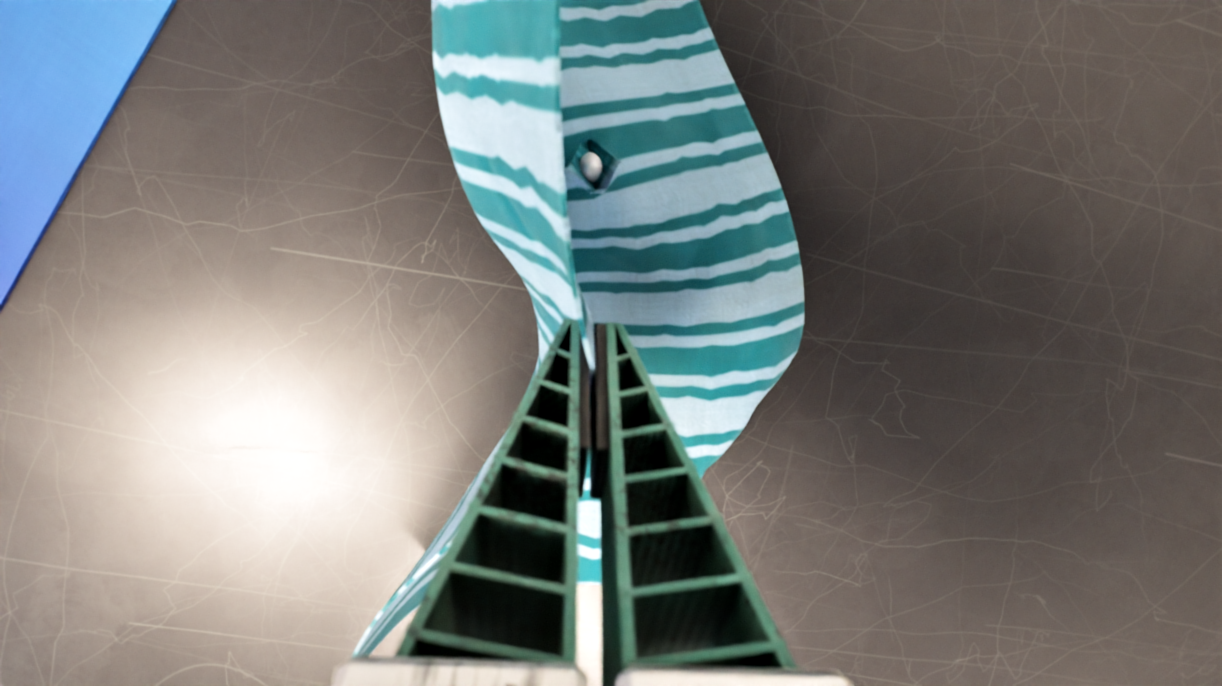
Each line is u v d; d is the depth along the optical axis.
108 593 0.235
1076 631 0.245
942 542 0.239
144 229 0.219
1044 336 0.230
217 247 0.221
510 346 0.227
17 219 0.216
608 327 0.132
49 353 0.224
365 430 0.229
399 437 0.230
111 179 0.217
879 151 0.221
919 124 0.220
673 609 0.091
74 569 0.234
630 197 0.184
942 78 0.219
